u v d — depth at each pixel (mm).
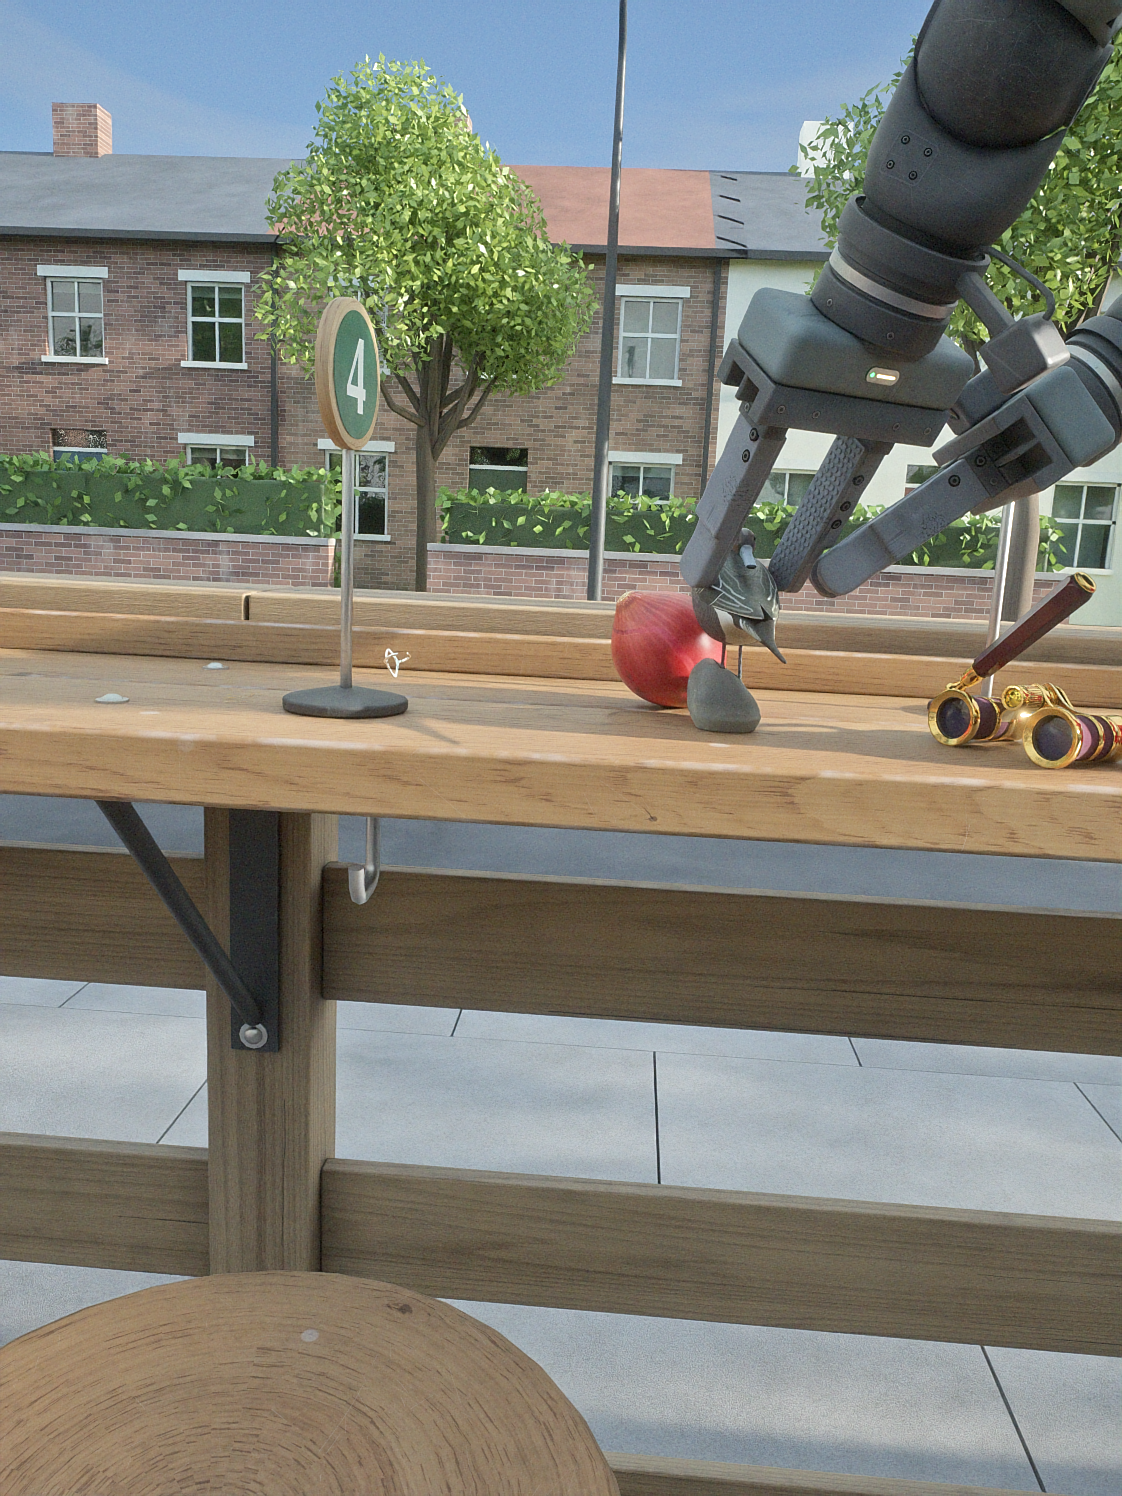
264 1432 484
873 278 494
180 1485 456
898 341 505
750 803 541
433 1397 506
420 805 553
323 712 614
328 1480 461
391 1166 1004
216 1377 512
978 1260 967
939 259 478
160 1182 1008
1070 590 580
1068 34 424
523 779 547
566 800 547
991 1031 928
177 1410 493
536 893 933
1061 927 908
